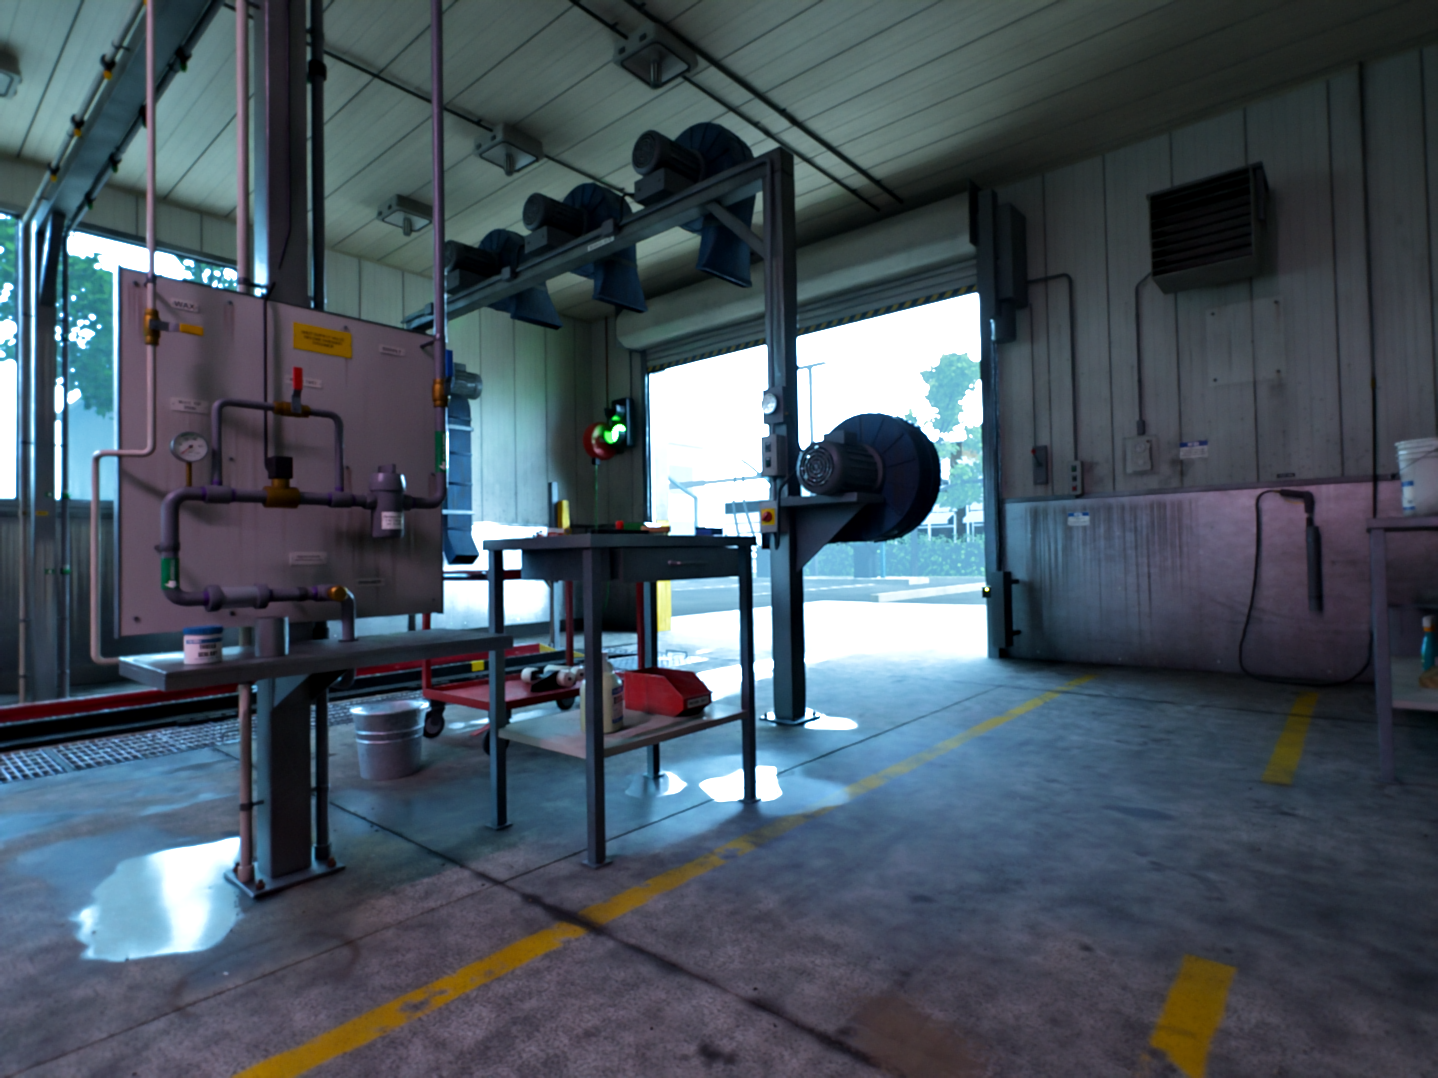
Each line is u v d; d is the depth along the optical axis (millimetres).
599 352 8828
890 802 2449
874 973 1455
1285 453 4617
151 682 1506
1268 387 4674
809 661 5690
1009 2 3848
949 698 4157
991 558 5691
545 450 8378
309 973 1495
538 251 4942
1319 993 1362
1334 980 1402
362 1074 1197
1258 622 4701
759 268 6768
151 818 2435
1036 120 4912
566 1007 1365
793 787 2626
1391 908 1673
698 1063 1207
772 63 4290
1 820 2444
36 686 4334
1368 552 4363
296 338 1986
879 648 6383
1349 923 1611
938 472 3554
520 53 4163
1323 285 4503
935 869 1926
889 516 3515
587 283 7667
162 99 4510
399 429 2193
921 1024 1296
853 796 2516
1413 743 3040
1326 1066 1172
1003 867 1930
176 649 5729
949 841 2110
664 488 8313
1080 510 5382
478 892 1845
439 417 2158
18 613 5064
